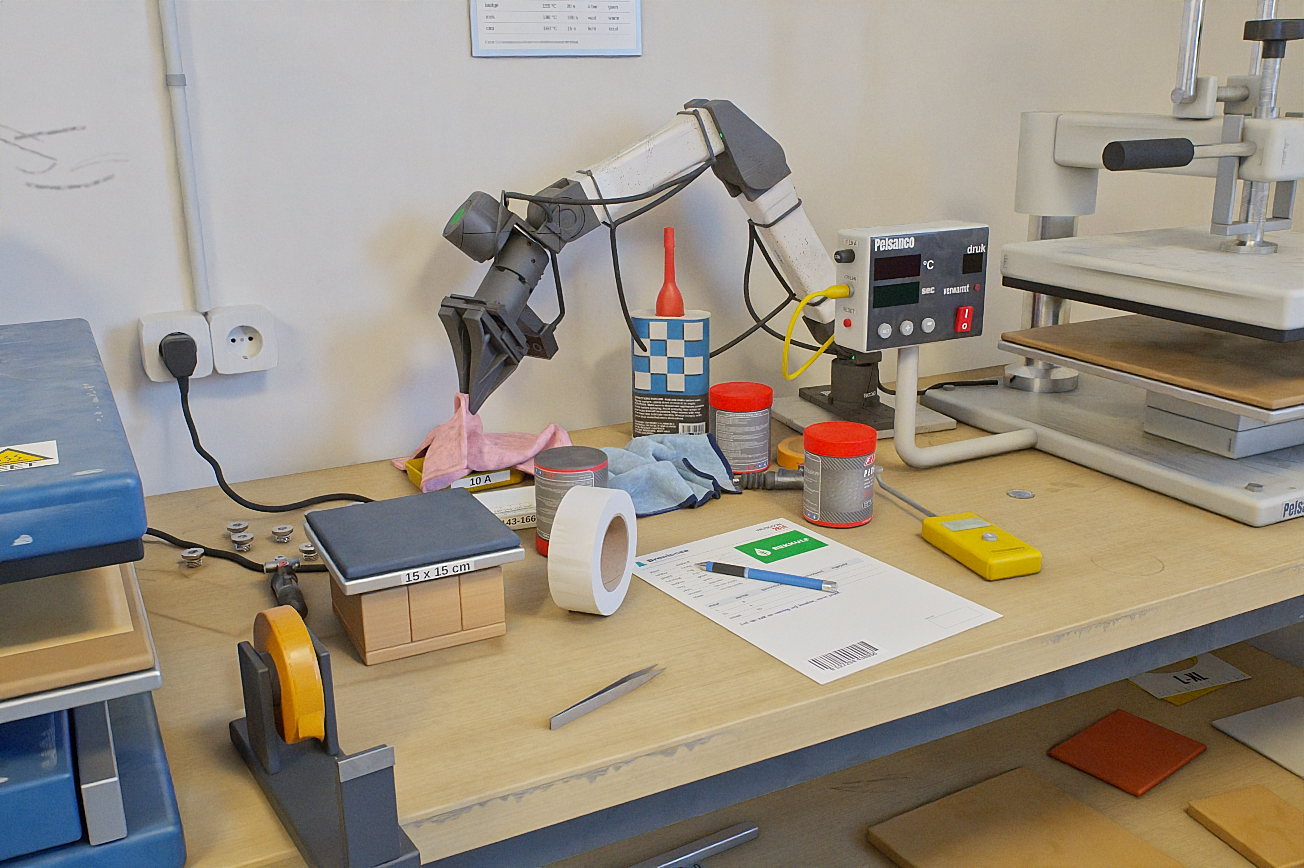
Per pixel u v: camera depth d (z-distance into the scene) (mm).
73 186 1282
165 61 1292
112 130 1285
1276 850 1588
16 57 1229
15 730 718
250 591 1116
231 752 850
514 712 898
